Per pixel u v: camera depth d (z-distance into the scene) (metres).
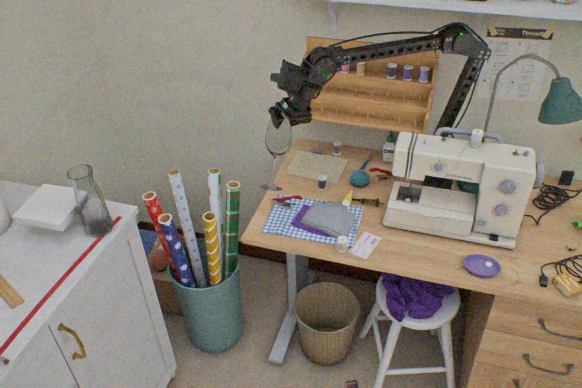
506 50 1.744
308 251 1.699
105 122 2.420
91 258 1.493
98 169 2.431
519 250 1.671
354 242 1.721
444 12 1.731
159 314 1.953
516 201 1.576
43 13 1.956
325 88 1.930
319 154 2.083
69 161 2.233
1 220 1.566
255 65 2.062
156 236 2.544
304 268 2.383
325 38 1.901
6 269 1.472
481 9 1.473
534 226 1.750
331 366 2.247
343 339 2.128
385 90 1.895
